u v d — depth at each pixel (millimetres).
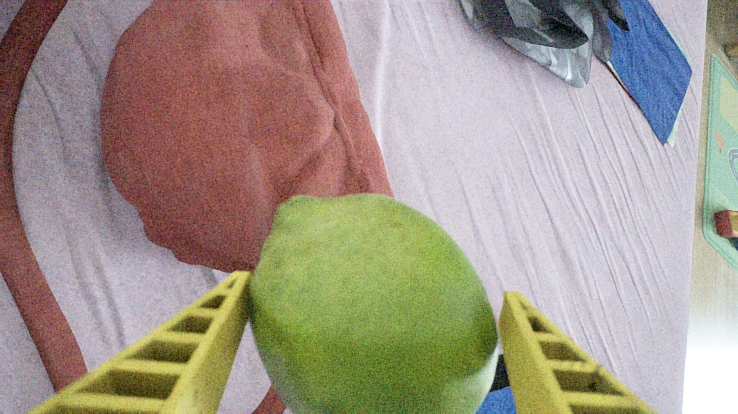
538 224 573
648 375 620
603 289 609
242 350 366
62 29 349
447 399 118
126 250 341
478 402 127
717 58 2416
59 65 344
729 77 2440
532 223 568
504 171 563
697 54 908
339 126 332
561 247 583
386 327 111
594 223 627
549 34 603
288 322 116
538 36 582
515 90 606
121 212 344
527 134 598
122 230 342
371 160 352
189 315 117
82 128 343
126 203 347
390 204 129
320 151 317
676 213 742
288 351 116
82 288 322
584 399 99
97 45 360
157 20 299
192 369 99
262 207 298
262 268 128
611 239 642
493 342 129
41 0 345
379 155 359
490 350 127
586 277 593
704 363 1765
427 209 492
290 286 117
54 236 321
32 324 302
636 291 645
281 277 120
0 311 298
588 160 651
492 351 129
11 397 292
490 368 128
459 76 558
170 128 285
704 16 978
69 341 310
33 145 326
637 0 820
